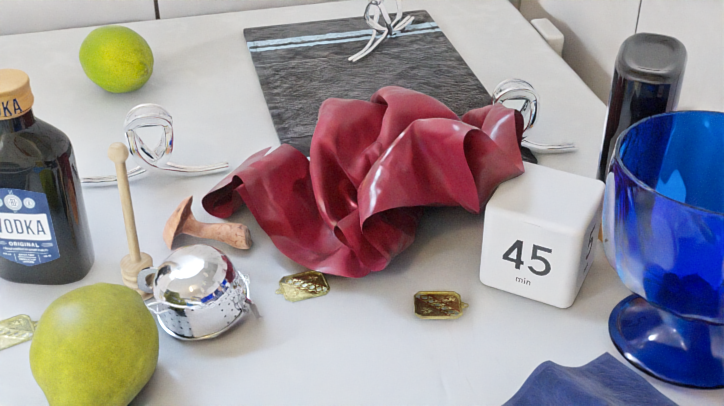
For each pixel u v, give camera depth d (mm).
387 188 575
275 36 911
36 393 542
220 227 642
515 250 591
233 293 546
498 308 602
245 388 546
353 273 611
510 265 599
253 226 672
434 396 541
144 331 521
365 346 574
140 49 800
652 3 802
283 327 587
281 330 585
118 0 968
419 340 578
